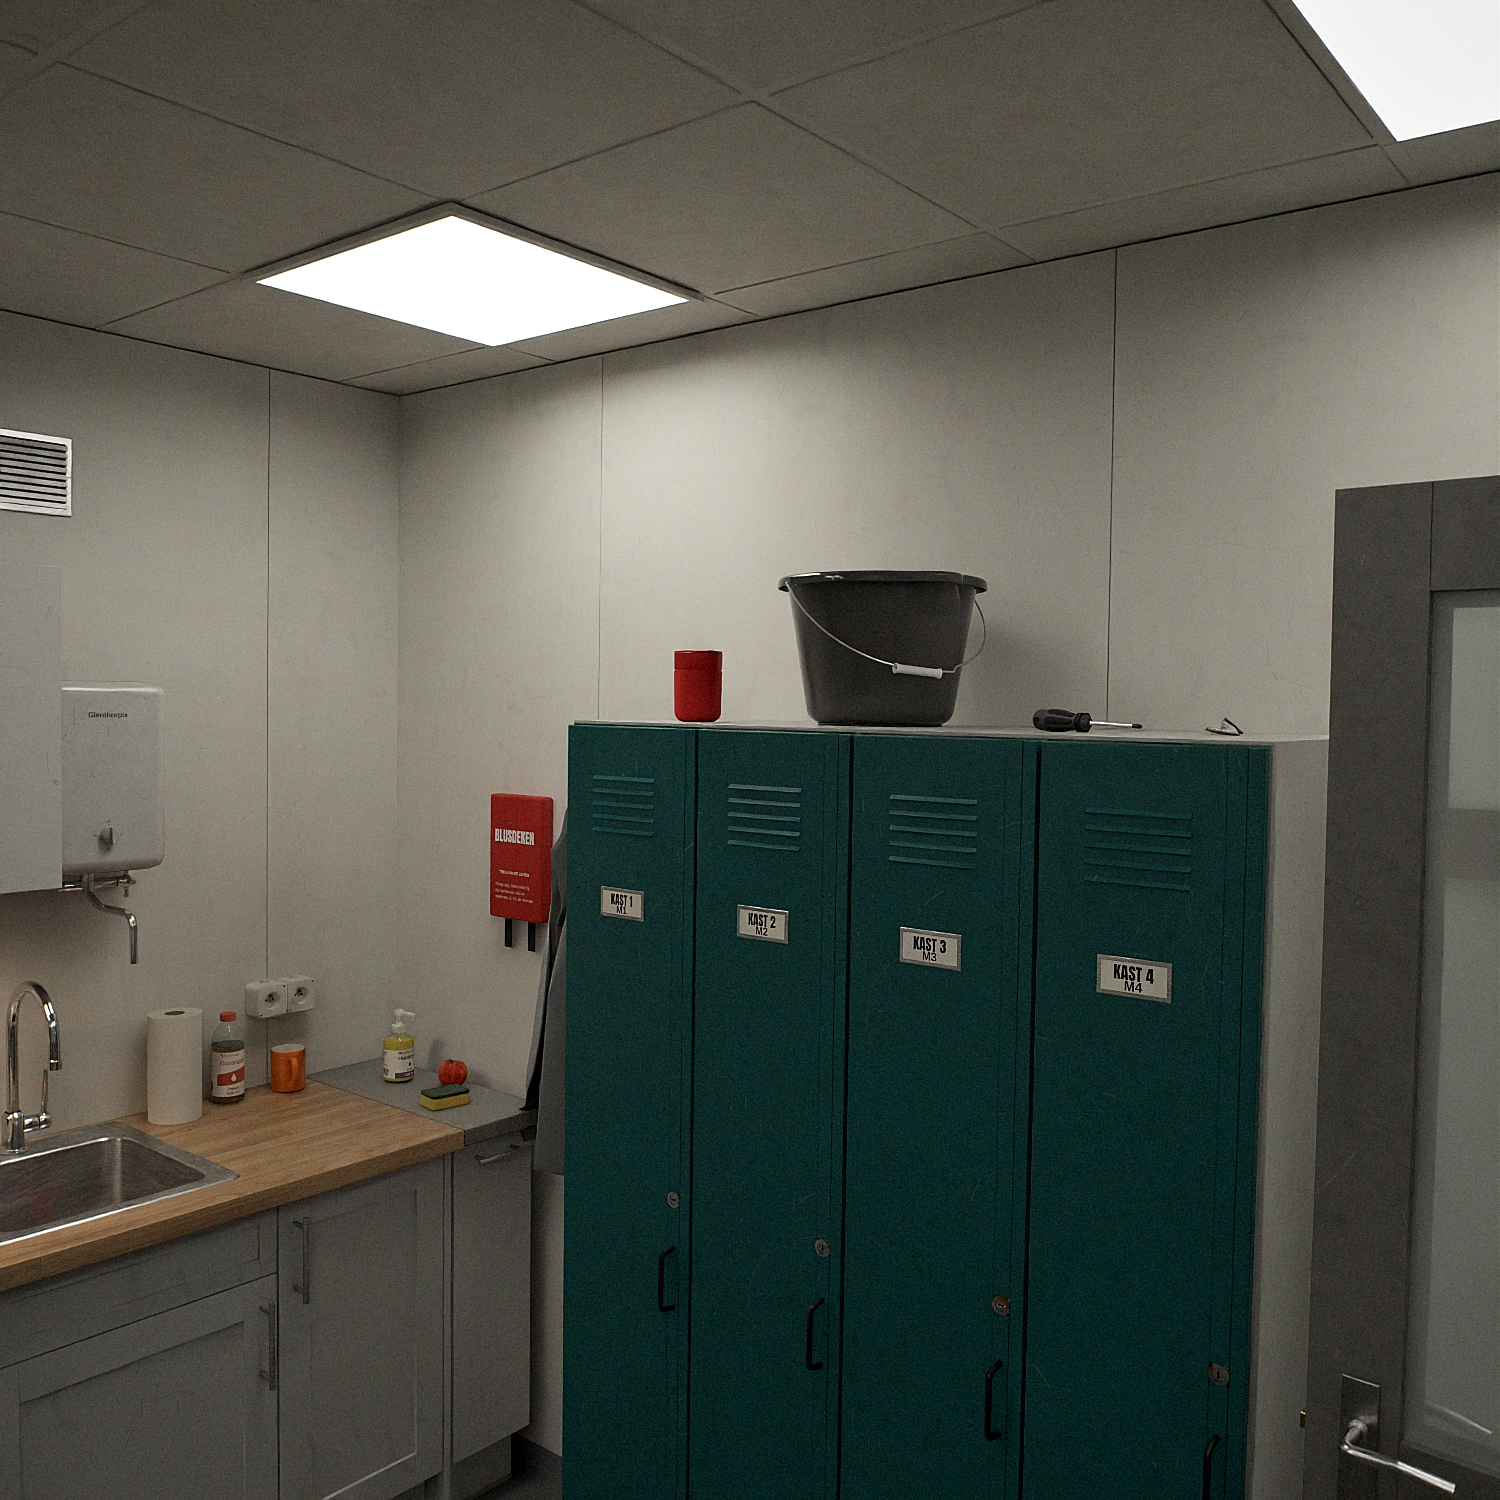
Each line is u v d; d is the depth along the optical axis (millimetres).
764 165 1913
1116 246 2239
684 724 2201
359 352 2996
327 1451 2694
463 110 1743
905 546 2503
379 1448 2793
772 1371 2085
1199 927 1655
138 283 2499
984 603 2402
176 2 1470
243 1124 2895
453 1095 3048
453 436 3311
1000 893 1826
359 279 2426
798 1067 2045
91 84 1672
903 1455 1937
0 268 2413
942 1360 1894
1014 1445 1824
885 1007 1945
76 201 2078
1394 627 1487
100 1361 2319
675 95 1692
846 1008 1992
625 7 1475
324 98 1710
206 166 1936
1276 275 2074
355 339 2886
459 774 3315
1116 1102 1726
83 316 2724
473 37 1547
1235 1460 1635
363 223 2170
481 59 1601
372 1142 2795
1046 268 2316
